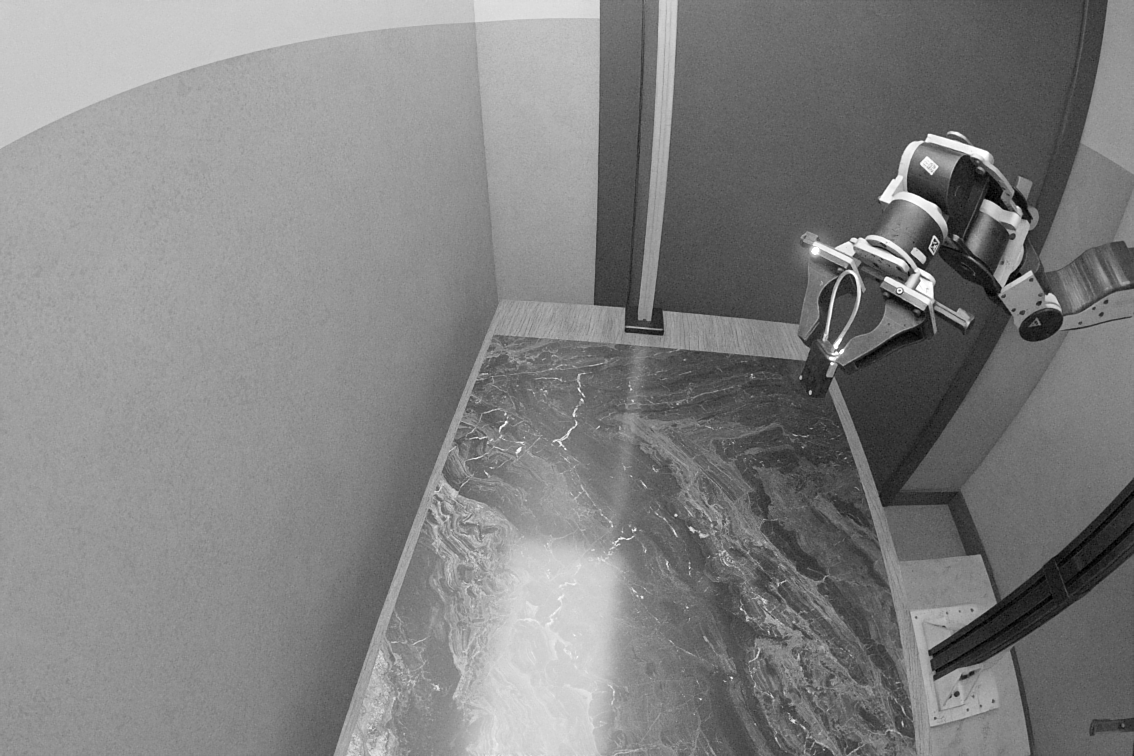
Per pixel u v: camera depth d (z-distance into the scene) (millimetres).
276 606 321
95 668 148
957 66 518
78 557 153
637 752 299
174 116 192
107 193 162
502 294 1033
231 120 238
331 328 400
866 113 634
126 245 181
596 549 447
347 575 443
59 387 148
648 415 580
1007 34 435
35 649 115
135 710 166
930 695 500
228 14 205
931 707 484
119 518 183
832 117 657
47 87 110
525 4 637
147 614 193
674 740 303
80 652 141
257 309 298
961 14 453
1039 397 884
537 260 965
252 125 259
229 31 211
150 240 197
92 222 157
